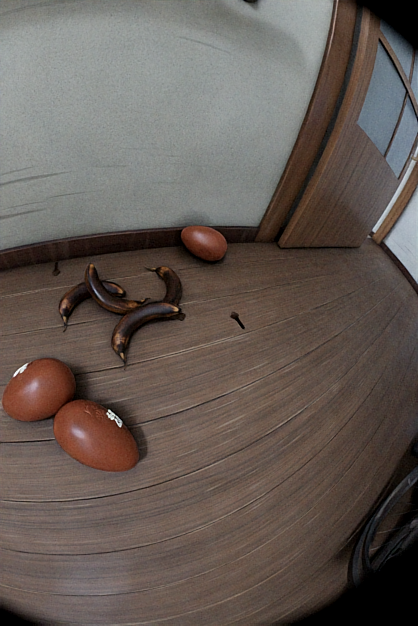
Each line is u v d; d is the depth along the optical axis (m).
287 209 0.648
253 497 0.243
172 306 0.429
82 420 0.234
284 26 0.133
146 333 0.442
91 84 0.241
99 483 0.244
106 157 0.381
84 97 0.259
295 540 0.159
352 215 0.716
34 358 0.362
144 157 0.407
